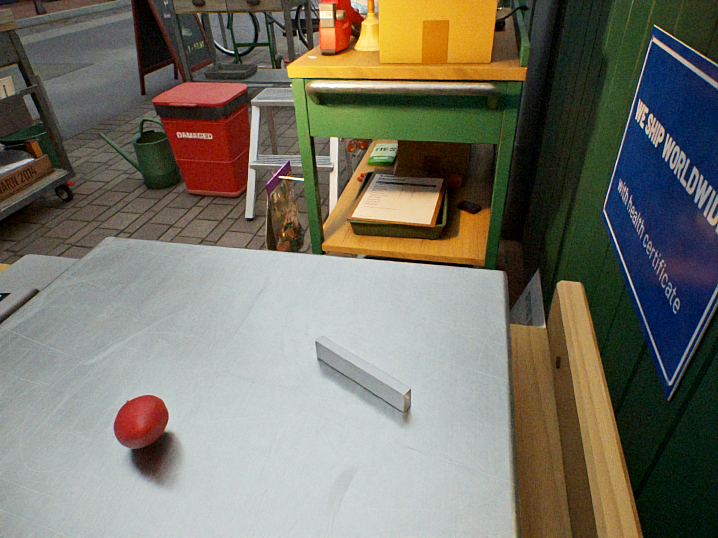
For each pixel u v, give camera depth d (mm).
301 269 333
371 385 238
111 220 2367
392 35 911
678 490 473
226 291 316
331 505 194
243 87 2371
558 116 1417
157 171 2587
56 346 279
